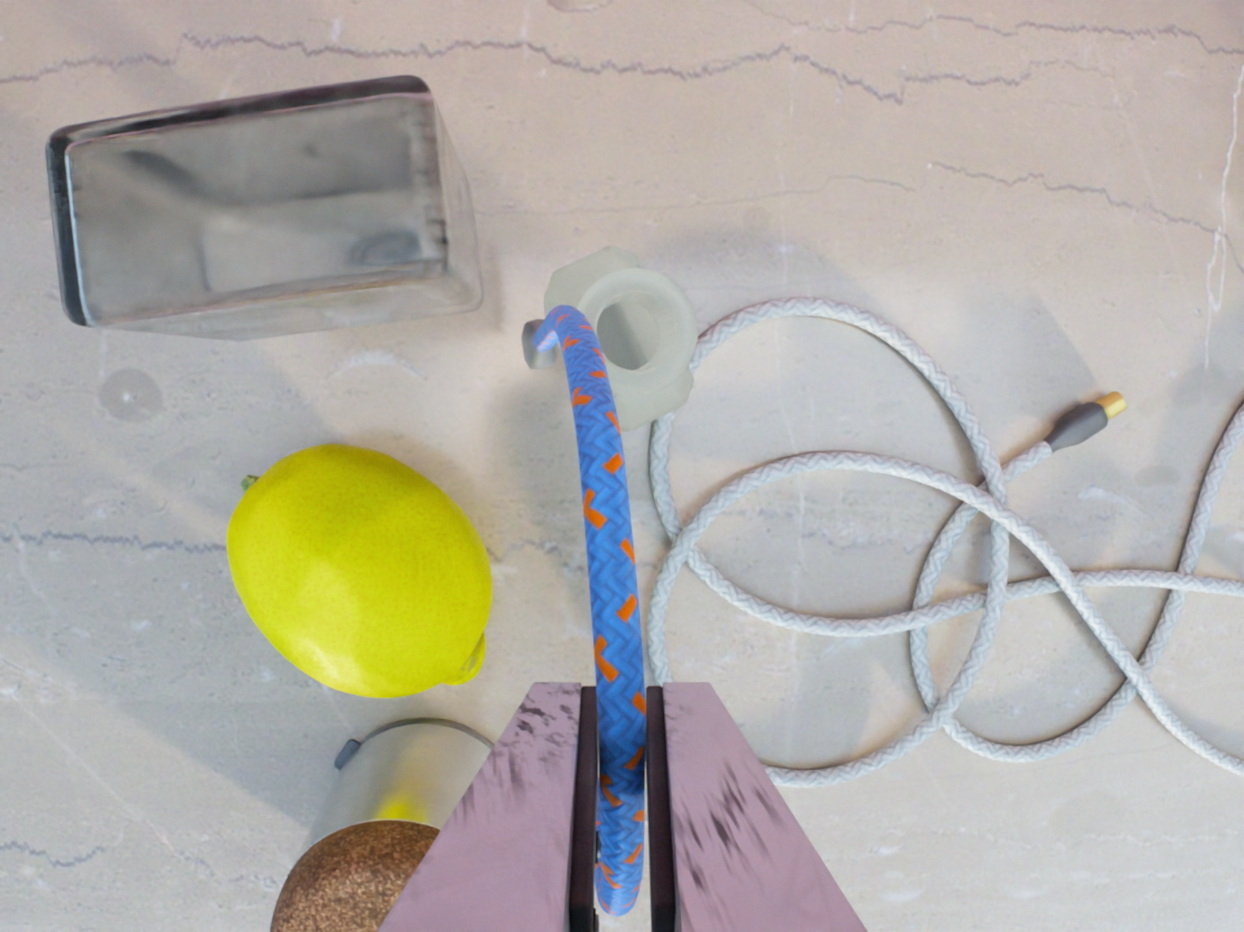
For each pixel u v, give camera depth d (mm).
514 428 328
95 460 314
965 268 337
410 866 237
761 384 334
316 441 321
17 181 300
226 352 315
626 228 323
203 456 318
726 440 335
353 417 322
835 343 335
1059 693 360
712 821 83
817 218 330
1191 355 350
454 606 273
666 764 95
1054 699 361
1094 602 357
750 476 329
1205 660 366
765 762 351
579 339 123
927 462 344
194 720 328
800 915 71
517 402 327
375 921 235
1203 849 378
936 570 341
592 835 86
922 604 343
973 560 350
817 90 324
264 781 333
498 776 89
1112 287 343
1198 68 337
